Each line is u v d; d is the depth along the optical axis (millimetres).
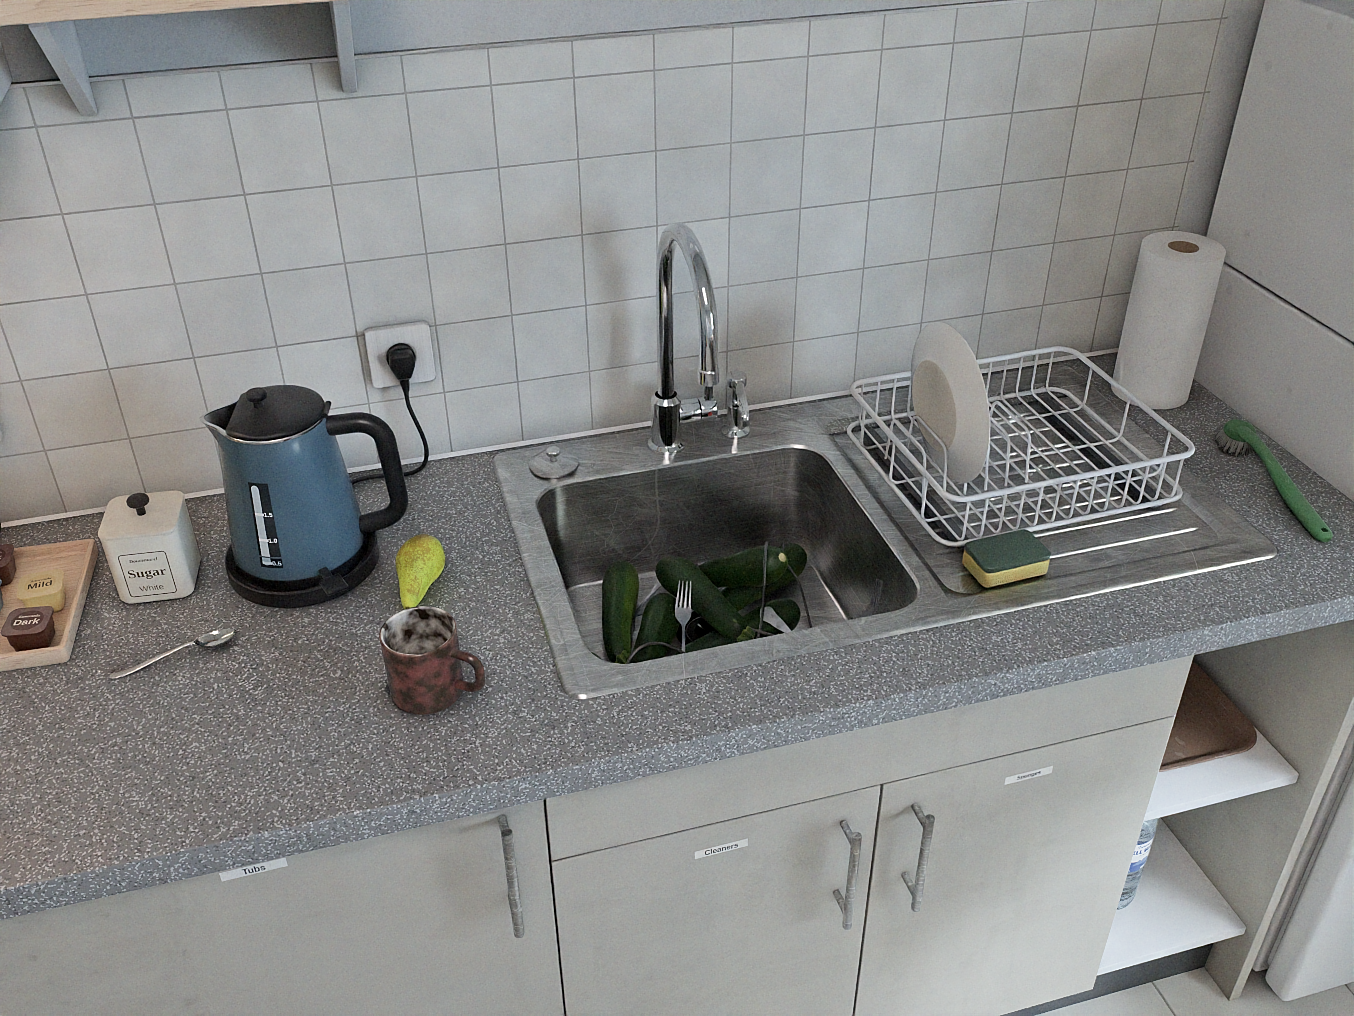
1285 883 1874
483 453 1737
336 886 1311
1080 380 1883
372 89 1437
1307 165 1643
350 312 1577
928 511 1607
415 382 1642
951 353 1539
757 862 1489
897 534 1568
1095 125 1732
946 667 1368
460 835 1322
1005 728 1481
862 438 1701
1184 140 1786
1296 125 1650
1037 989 1840
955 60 1620
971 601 1458
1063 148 1738
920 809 1503
